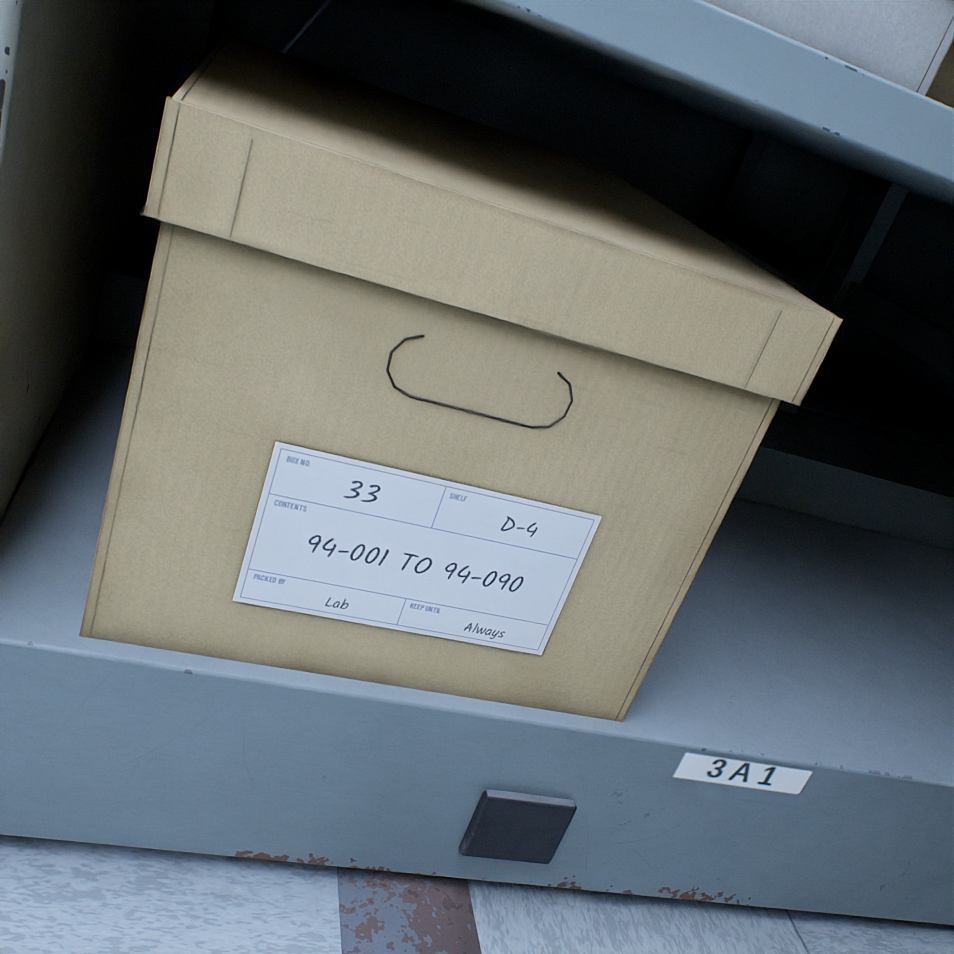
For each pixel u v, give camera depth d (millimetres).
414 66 1526
